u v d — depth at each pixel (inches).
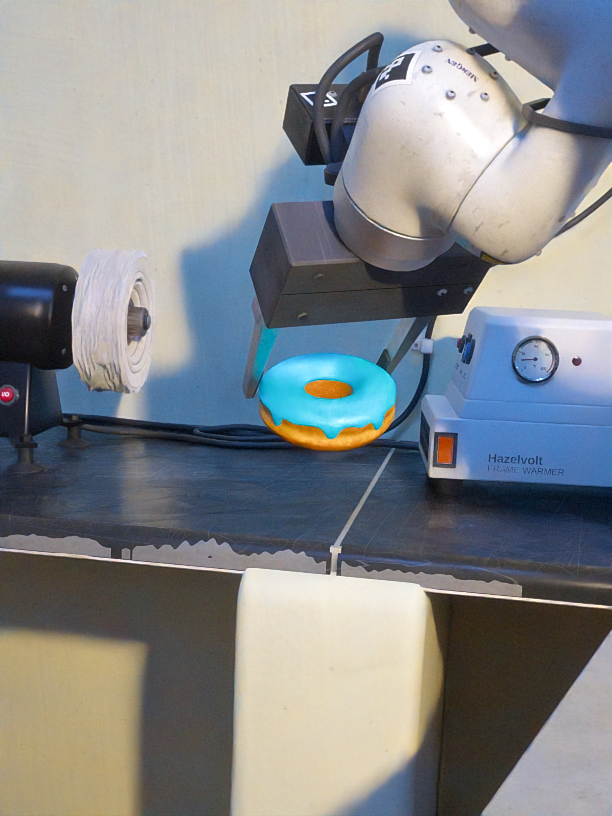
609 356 36.33
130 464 39.85
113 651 50.30
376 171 24.88
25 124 47.86
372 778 30.58
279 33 45.63
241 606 30.69
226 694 49.68
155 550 31.39
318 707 30.59
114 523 32.00
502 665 47.47
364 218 25.90
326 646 30.34
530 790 17.73
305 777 30.90
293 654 30.52
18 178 48.22
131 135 47.17
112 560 31.64
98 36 46.86
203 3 45.98
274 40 45.70
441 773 48.47
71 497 34.73
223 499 35.38
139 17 46.48
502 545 31.57
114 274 37.93
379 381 31.91
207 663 49.64
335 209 26.75
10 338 38.48
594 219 44.55
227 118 46.42
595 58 21.82
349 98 27.26
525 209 23.48
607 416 36.49
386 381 32.07
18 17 47.32
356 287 28.00
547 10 21.92
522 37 22.54
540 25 22.13
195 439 44.16
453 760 48.36
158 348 48.16
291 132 29.49
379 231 25.90
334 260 26.90
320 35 45.38
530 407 36.54
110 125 47.26
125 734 50.73
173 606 49.56
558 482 36.83
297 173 46.24
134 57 46.73
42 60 47.38
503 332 36.37
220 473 39.08
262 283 28.48
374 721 30.37
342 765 30.68
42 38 47.26
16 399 38.88
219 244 47.15
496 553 30.73
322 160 28.98
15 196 48.34
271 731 30.89
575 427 36.56
